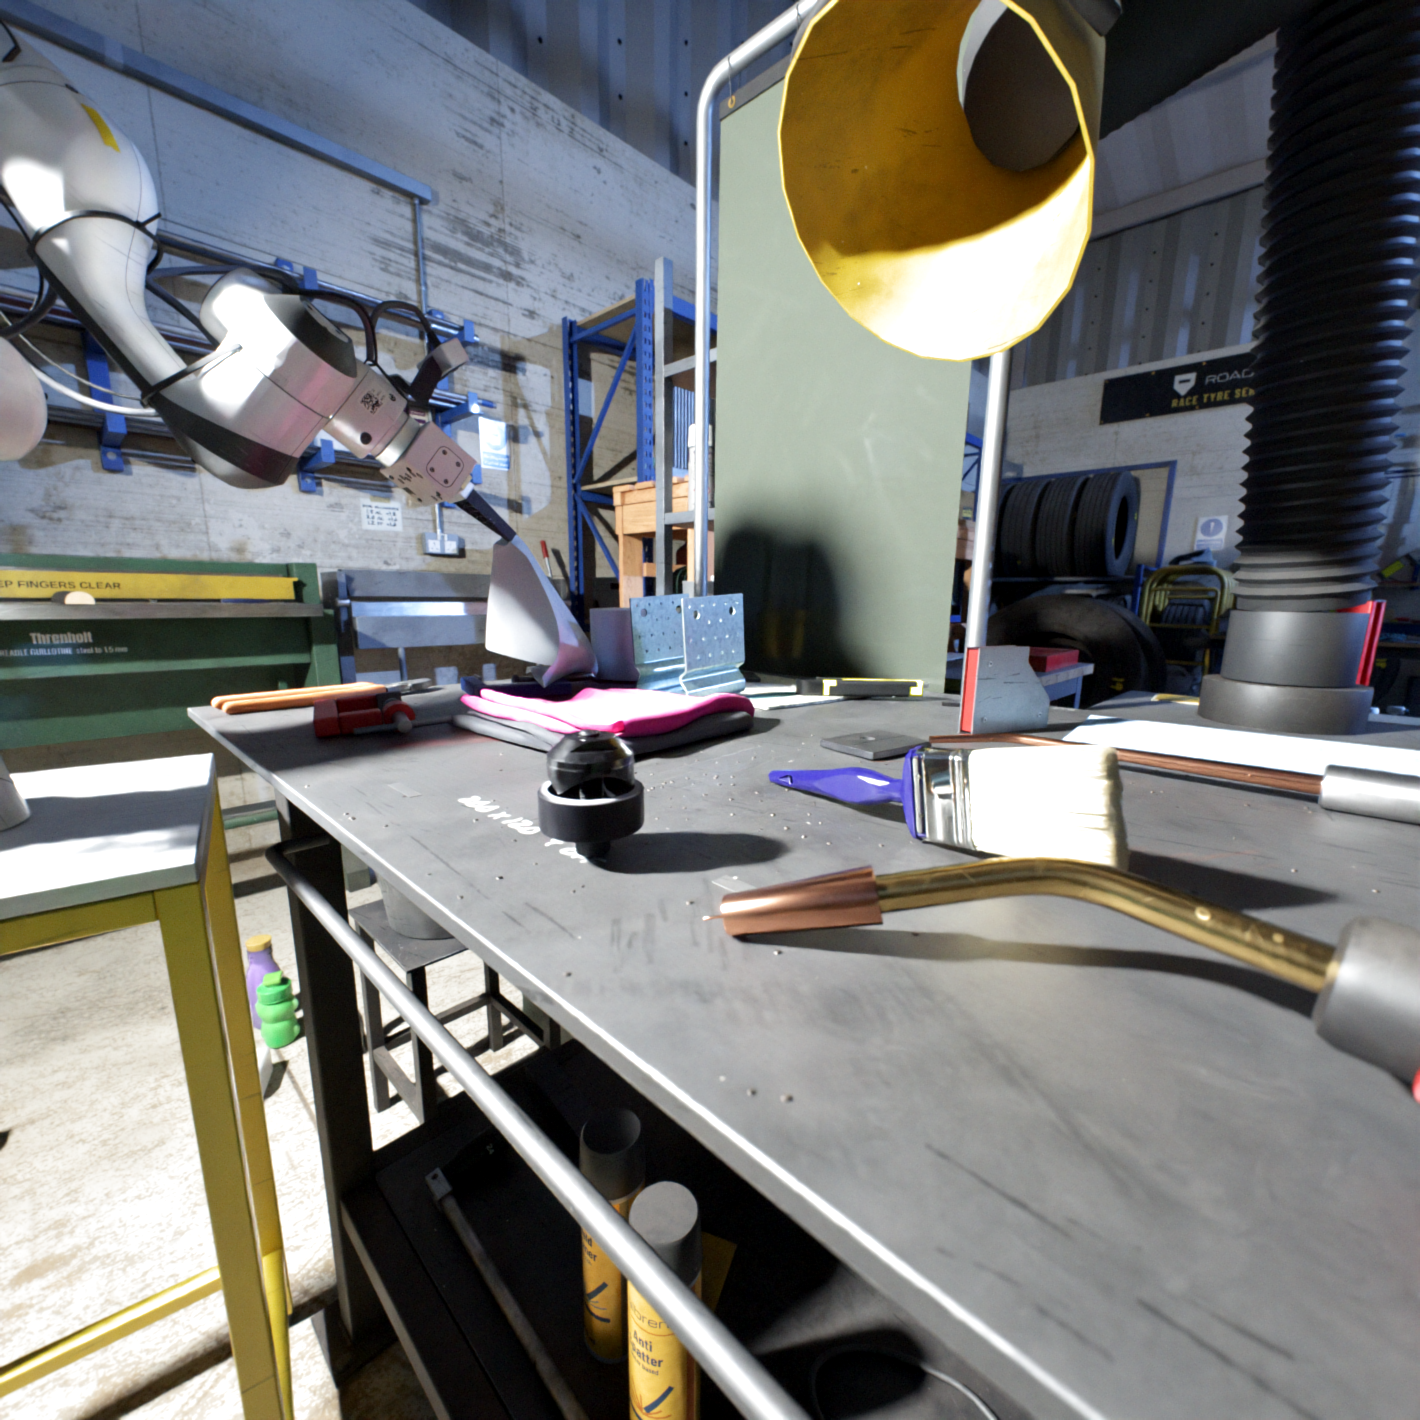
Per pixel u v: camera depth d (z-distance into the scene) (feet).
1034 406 22.478
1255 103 16.073
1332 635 2.800
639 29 10.821
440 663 9.673
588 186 10.279
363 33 7.861
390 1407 2.622
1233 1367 0.369
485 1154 2.766
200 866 1.549
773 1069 0.596
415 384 2.470
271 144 7.387
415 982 3.317
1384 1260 0.430
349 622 7.822
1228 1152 0.513
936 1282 0.412
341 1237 2.702
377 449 2.410
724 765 1.665
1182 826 1.259
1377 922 0.550
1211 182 18.102
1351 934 0.548
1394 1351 0.378
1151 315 20.212
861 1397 2.027
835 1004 0.693
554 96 10.032
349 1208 2.625
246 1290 1.698
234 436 1.936
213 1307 2.977
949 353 2.179
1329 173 2.457
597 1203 0.797
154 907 1.453
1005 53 1.890
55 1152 3.781
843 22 1.648
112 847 1.547
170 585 6.102
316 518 8.250
